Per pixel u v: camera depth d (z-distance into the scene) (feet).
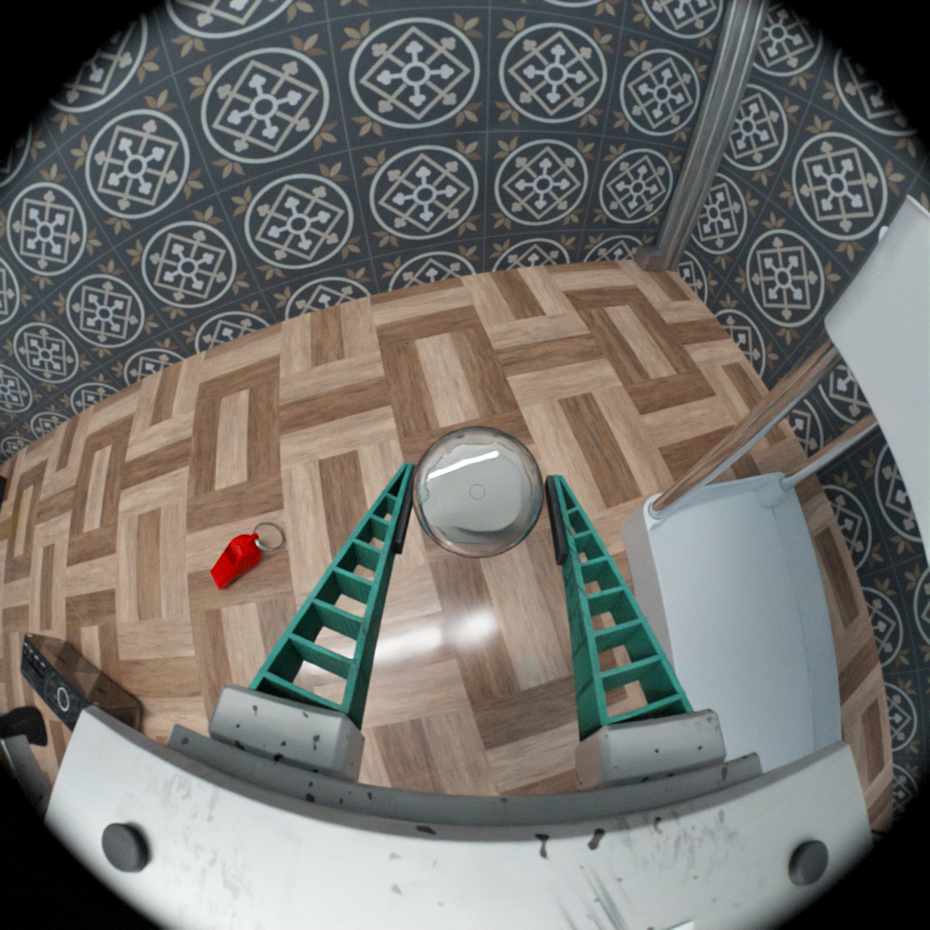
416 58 0.566
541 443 1.000
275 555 0.860
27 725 0.419
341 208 0.930
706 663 0.700
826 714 0.539
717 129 0.749
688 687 0.679
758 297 1.013
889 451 0.634
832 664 0.569
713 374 1.127
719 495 0.867
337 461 0.976
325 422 1.031
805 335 0.866
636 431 1.019
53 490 0.917
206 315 1.063
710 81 0.625
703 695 0.666
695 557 0.819
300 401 1.065
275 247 0.962
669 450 0.992
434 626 0.796
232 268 0.958
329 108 0.634
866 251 0.523
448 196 0.999
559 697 0.720
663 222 1.232
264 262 0.992
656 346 1.172
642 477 0.955
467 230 1.137
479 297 1.260
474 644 0.778
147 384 1.130
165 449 0.997
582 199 1.101
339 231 1.000
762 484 0.851
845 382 0.757
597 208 1.145
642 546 0.775
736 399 1.082
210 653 0.735
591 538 0.310
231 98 0.497
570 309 1.239
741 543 0.829
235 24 0.317
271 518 0.903
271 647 0.757
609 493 0.936
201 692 0.684
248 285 1.040
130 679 0.665
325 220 0.947
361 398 1.066
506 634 0.788
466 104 0.723
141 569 0.817
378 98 0.650
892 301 0.164
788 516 0.801
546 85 0.692
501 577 0.846
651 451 0.990
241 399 1.075
